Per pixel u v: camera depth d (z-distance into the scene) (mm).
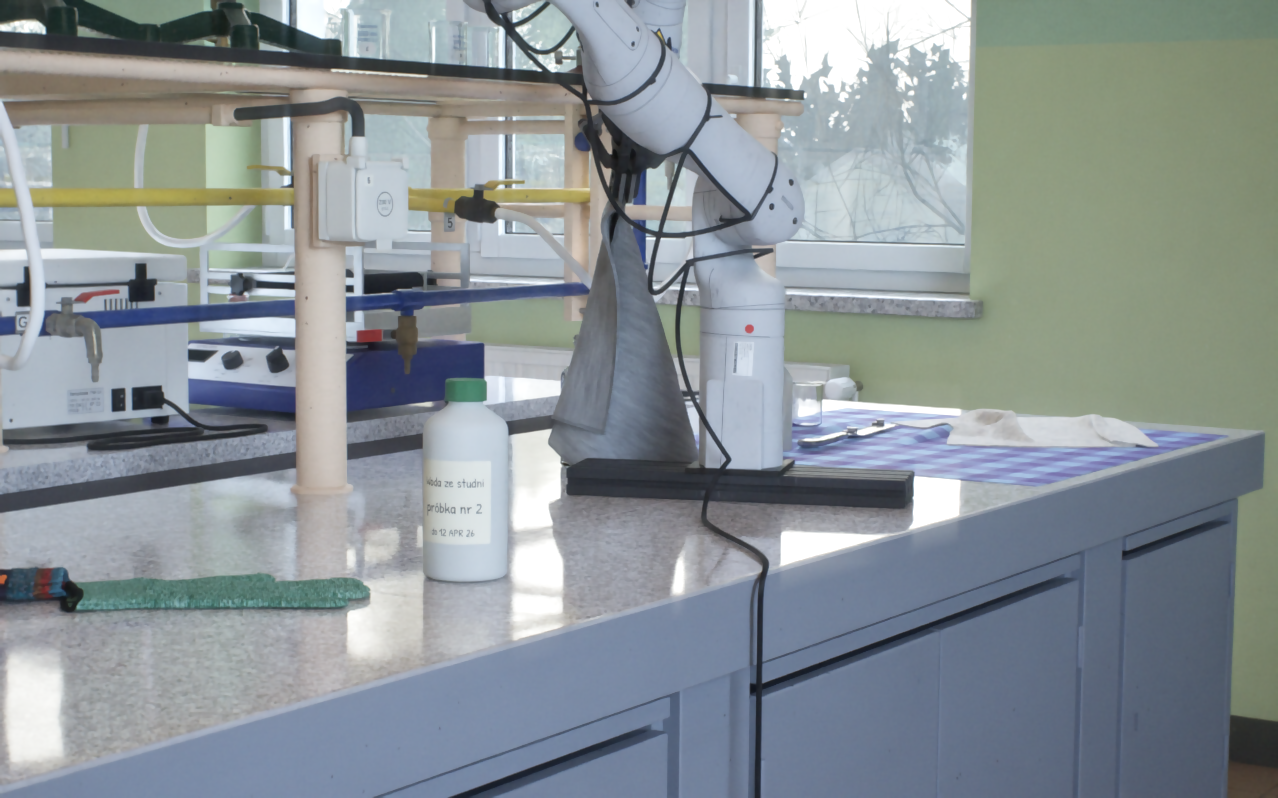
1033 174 4821
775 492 2358
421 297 2978
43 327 2437
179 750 1364
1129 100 4685
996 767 2455
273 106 2356
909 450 2823
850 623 2091
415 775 1559
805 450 2813
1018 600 2482
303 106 2330
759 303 2347
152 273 3020
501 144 5889
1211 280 4618
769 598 1960
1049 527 2472
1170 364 4683
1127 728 2784
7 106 2653
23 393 2891
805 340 5176
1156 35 4640
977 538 2315
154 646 1623
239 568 1947
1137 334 4719
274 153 6331
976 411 3099
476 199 2792
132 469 2761
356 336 3172
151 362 3030
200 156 6222
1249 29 4529
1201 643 2996
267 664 1566
